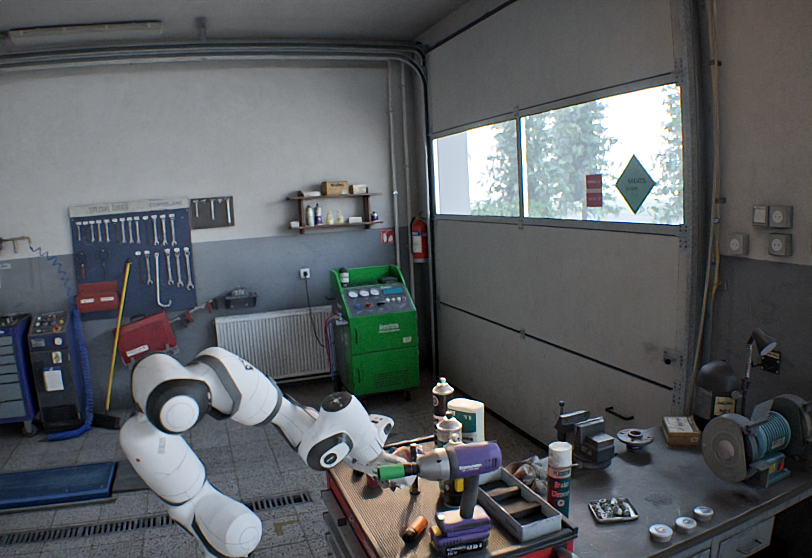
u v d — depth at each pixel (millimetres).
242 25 4713
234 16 4446
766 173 2186
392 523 1434
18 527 3031
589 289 3349
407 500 1549
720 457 1672
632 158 2897
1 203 4538
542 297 3834
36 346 4376
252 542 1089
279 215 5428
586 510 1652
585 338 3426
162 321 5007
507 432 4353
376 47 5062
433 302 5552
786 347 2171
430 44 5207
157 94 4894
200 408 980
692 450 1966
